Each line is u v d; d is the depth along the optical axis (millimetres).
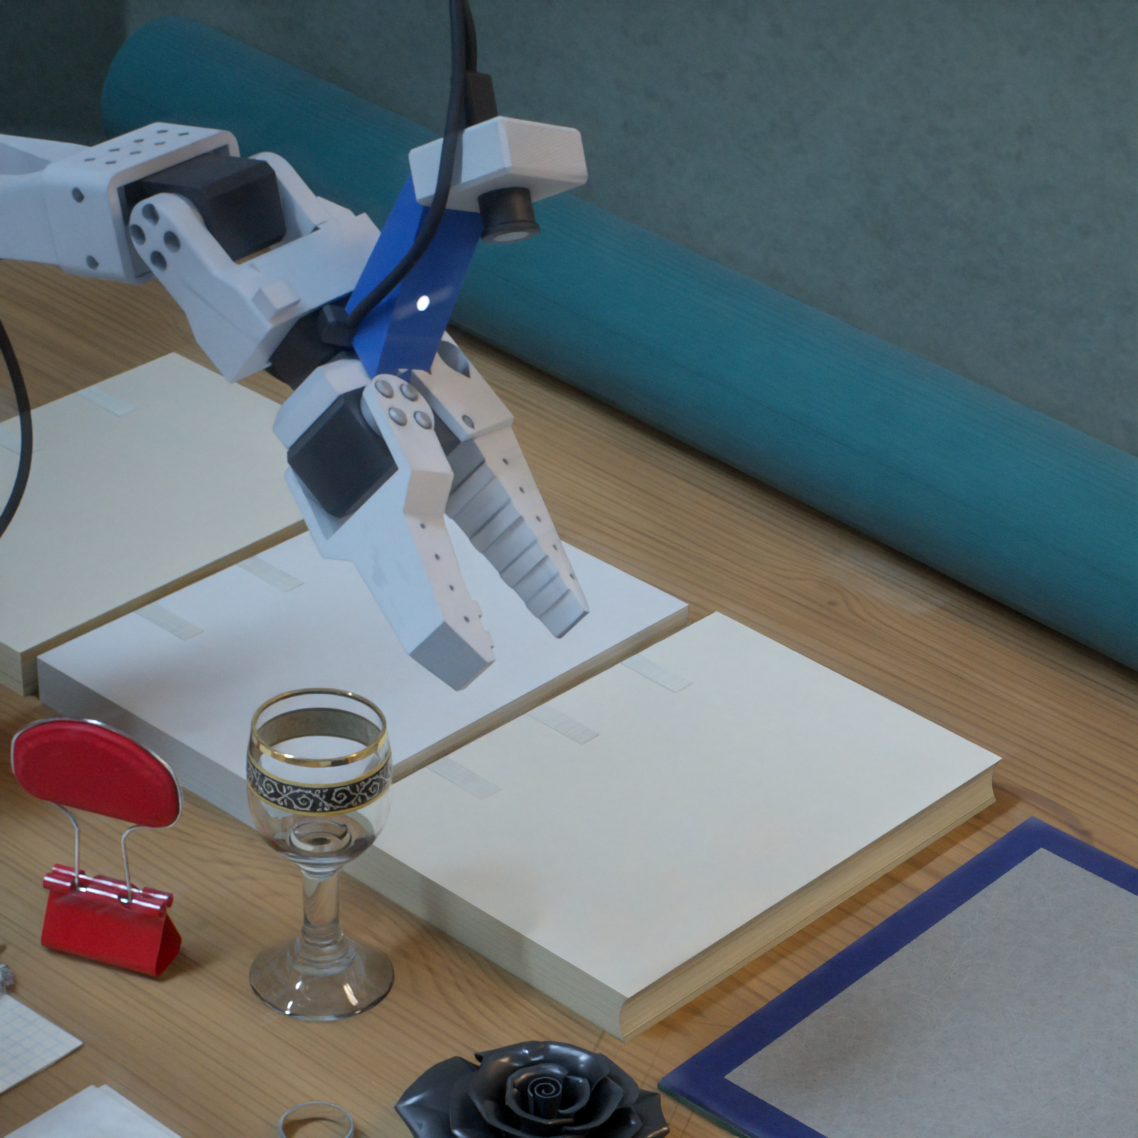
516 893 1089
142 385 1357
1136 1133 1039
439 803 1127
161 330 1443
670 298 1360
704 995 1085
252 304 892
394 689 1184
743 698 1203
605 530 1335
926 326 1425
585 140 1508
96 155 922
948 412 1291
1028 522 1260
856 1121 1030
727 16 1419
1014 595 1280
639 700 1195
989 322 1401
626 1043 1060
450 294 909
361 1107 1020
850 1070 1051
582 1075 997
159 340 1435
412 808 1123
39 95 1758
